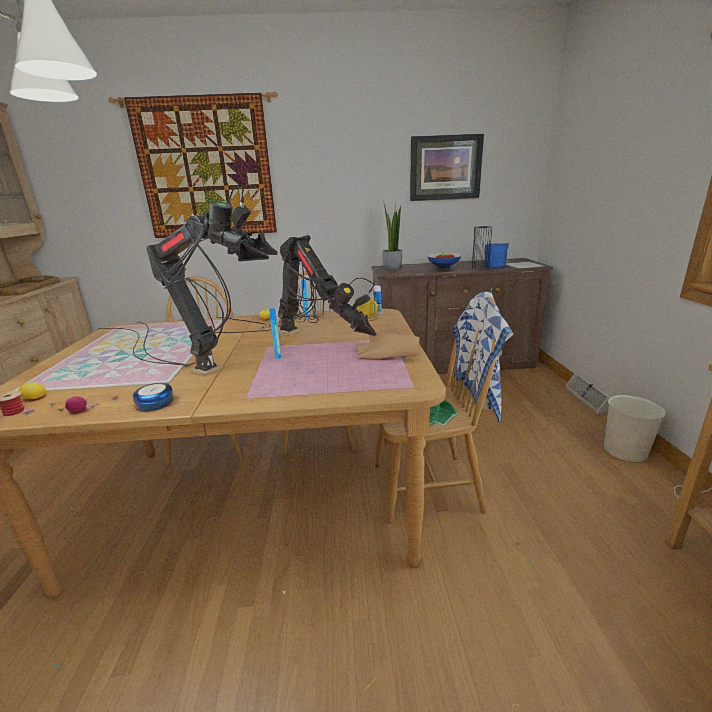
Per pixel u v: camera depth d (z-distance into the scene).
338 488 1.922
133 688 1.164
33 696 1.155
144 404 1.150
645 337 2.130
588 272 2.575
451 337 2.936
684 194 1.842
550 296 3.050
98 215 2.882
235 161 2.770
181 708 1.113
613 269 2.342
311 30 2.562
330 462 2.112
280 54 2.599
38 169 2.751
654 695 1.094
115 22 2.484
